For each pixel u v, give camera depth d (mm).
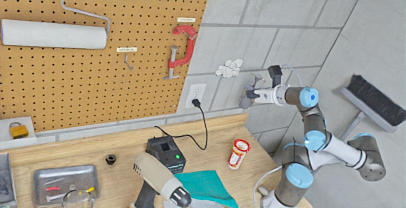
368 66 1420
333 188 1636
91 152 1187
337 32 1504
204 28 1111
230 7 1111
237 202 1189
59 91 965
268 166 1385
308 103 1042
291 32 1345
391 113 1311
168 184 852
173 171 1196
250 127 1647
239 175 1299
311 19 1357
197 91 1279
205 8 1063
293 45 1404
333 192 1638
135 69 1049
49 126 1025
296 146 1215
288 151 1205
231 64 1287
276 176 1350
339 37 1522
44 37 784
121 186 1111
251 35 1242
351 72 1489
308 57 1514
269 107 1618
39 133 1051
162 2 948
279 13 1243
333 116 1592
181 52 1098
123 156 1218
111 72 1012
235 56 1271
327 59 1587
